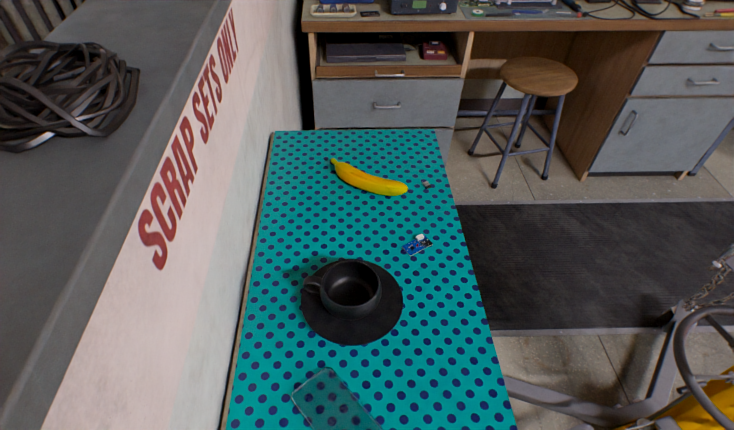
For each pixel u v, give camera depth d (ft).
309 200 2.761
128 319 1.080
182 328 1.441
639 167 6.388
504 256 5.608
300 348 2.053
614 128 5.854
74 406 0.858
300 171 2.960
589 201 6.331
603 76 6.013
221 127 1.952
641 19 4.787
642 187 6.564
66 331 0.736
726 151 7.199
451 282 2.322
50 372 0.694
